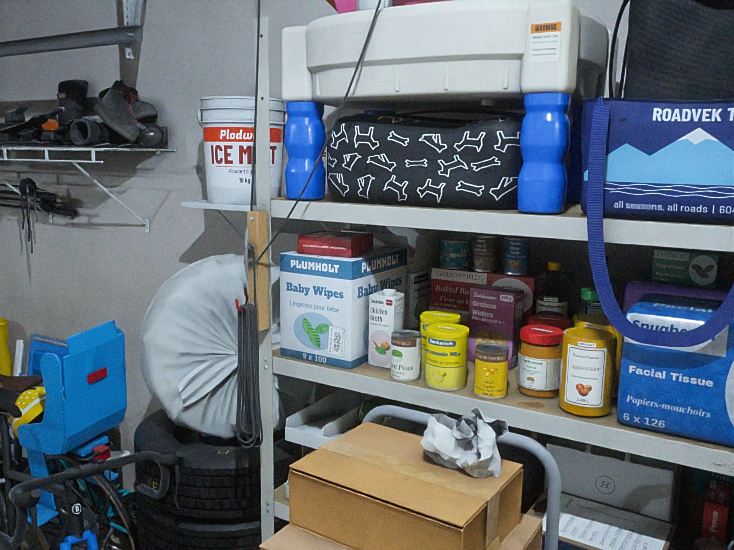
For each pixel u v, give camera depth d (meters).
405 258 1.963
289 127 1.747
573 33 1.383
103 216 3.197
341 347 1.768
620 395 1.409
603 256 1.342
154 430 2.311
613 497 1.716
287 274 1.829
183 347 2.182
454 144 1.547
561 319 1.704
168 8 2.795
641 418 1.390
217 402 2.268
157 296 2.295
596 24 1.514
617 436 1.405
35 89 3.329
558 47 1.366
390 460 1.245
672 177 1.284
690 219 1.295
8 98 3.454
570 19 1.361
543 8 1.371
